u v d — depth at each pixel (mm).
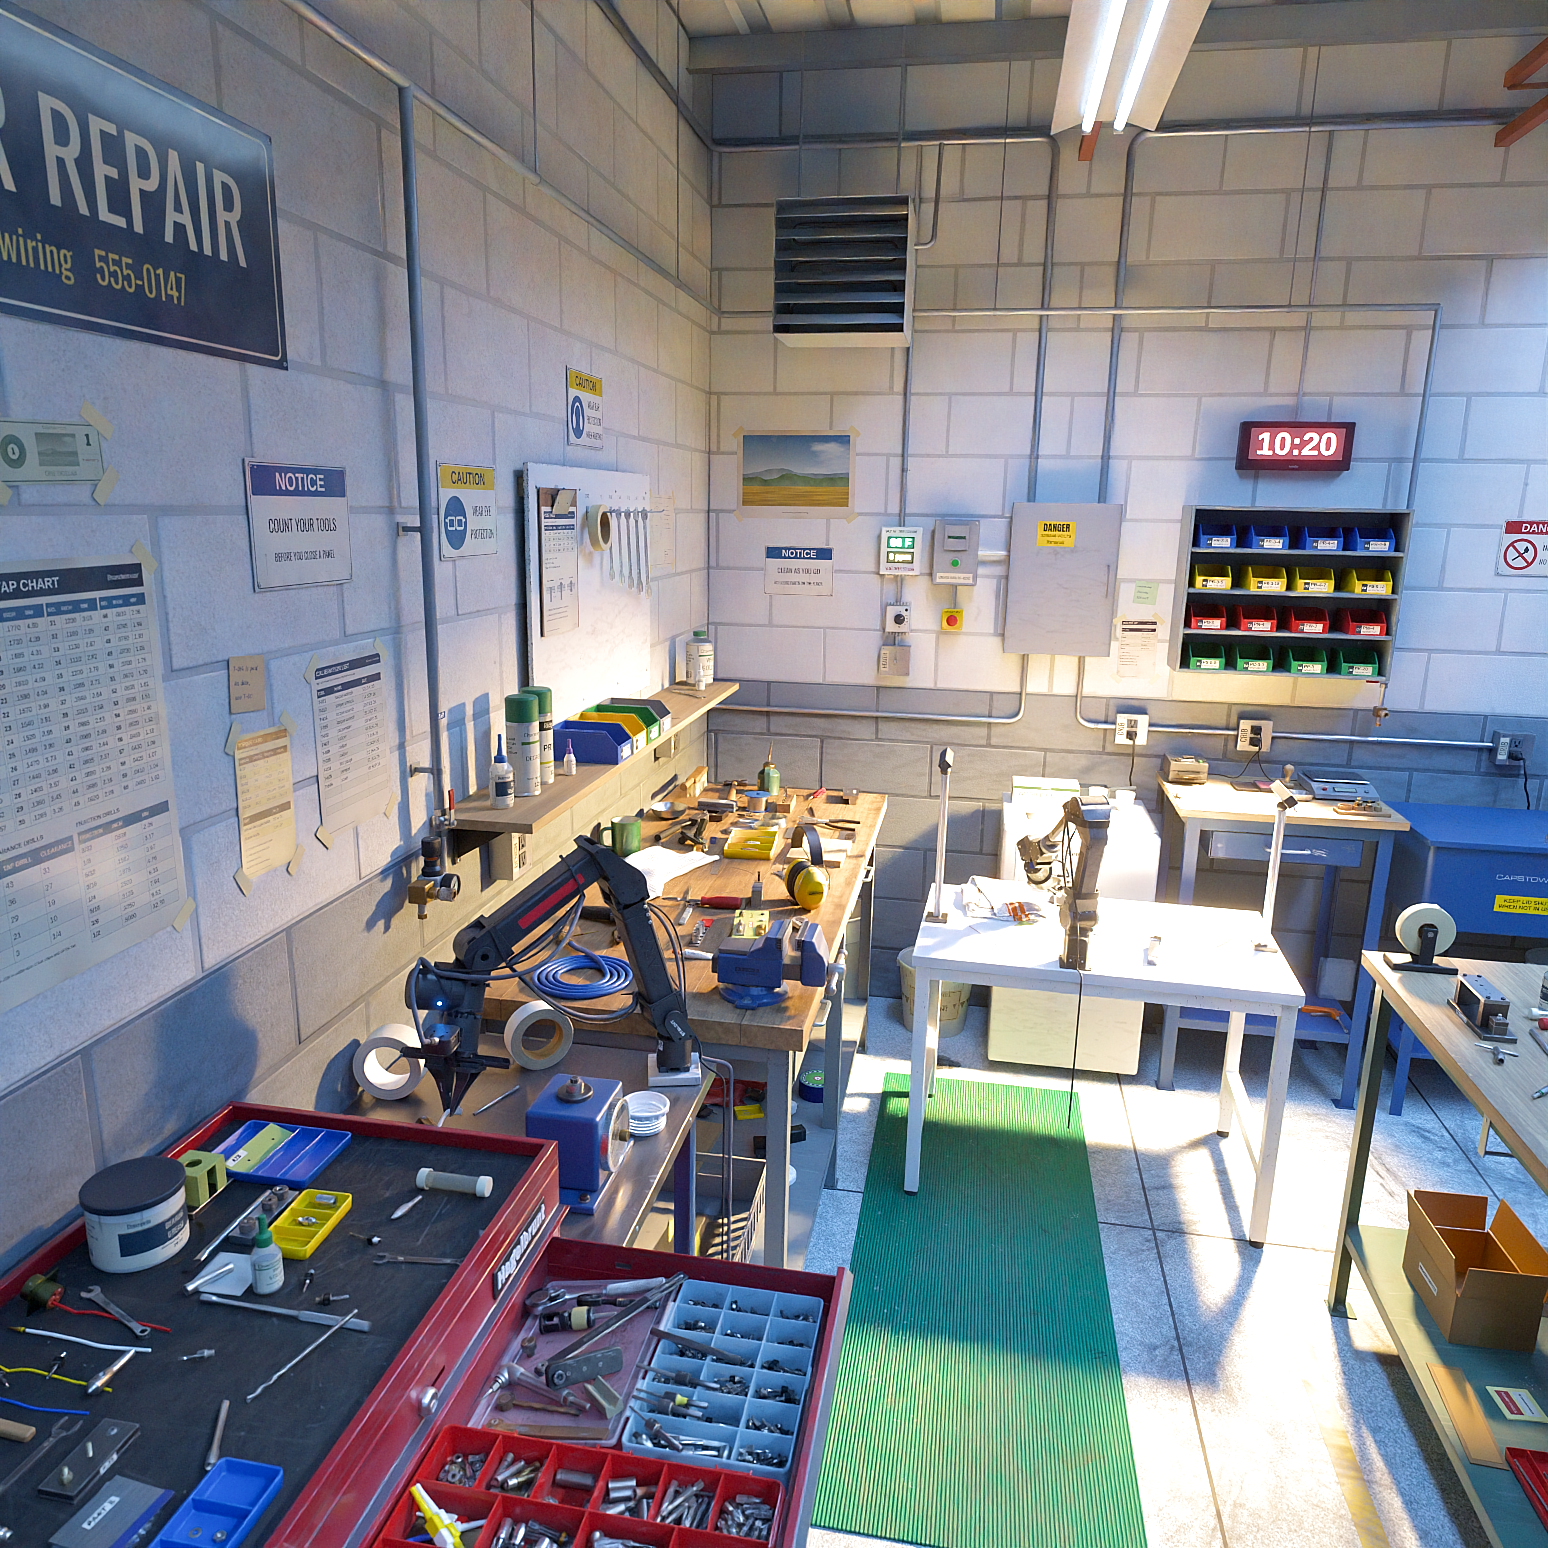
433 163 1988
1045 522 3795
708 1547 1038
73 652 1262
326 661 1753
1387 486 3674
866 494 3981
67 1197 1307
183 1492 951
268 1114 1512
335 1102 1863
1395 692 3807
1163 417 3751
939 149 3662
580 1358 1217
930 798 4183
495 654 2370
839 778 4228
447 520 2114
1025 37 3314
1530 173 3414
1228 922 3233
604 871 1813
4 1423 1004
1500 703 3755
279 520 1612
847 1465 2235
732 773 4302
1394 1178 3255
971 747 4113
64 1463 964
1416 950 2456
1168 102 3546
